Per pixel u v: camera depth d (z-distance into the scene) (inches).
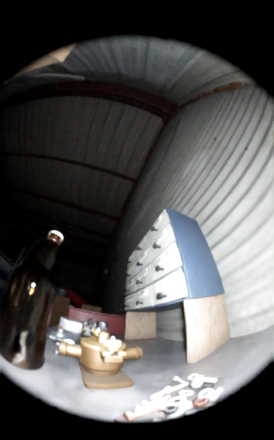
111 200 136.98
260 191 7.93
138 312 18.77
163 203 36.54
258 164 7.50
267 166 5.83
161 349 8.31
